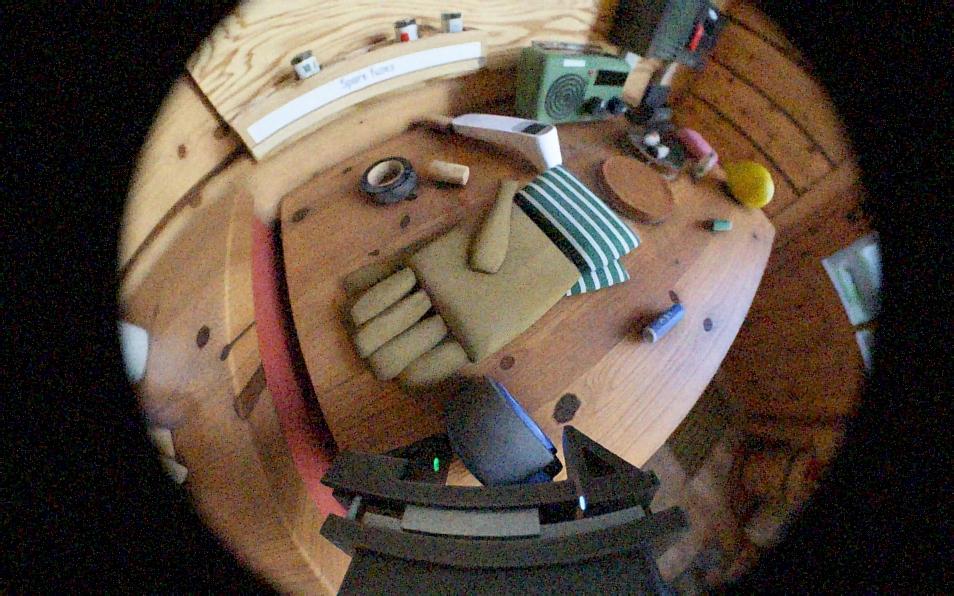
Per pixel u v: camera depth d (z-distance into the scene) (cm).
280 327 17.9
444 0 13.4
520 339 16.8
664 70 35.4
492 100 29.6
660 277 19.5
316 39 10.8
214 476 5.7
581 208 18.2
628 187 22.0
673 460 74.1
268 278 18.9
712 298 19.0
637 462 13.2
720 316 18.2
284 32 8.4
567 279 16.4
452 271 15.9
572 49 19.8
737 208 25.7
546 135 19.3
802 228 36.0
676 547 53.8
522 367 16.1
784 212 39.6
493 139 22.7
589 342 16.9
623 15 19.7
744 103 35.4
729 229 23.4
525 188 19.1
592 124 29.6
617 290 18.8
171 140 7.2
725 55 30.8
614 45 26.6
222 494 5.3
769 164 38.3
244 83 9.4
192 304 10.0
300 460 11.3
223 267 11.4
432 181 22.7
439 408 14.6
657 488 5.8
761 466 52.5
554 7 18.0
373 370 13.6
